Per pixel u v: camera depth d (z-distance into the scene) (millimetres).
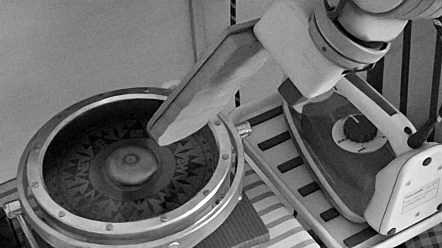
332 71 667
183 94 736
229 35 688
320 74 673
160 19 1246
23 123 1231
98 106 913
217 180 816
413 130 883
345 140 968
